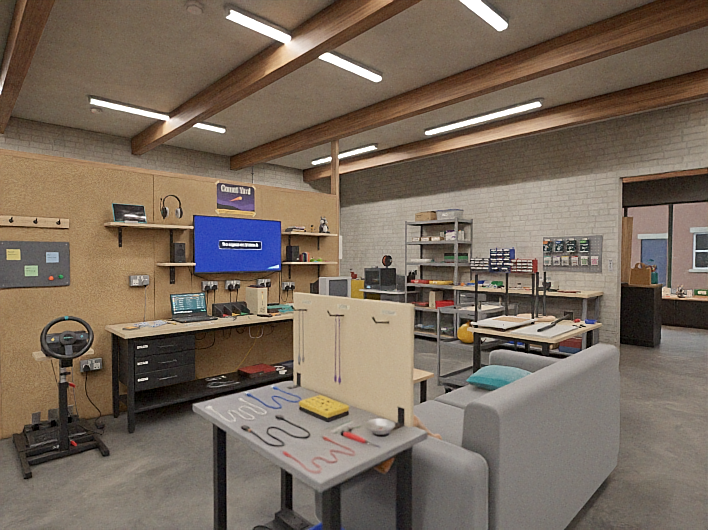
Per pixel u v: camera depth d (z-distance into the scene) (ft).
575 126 17.444
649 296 19.936
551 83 13.141
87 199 10.983
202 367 13.241
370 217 26.329
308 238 16.073
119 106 14.722
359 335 5.215
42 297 10.358
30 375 10.222
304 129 17.862
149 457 8.996
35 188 10.220
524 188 19.192
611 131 16.616
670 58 11.487
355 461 3.880
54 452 8.932
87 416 11.077
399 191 24.574
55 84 13.245
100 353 11.259
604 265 16.879
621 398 12.791
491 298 19.167
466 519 4.458
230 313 12.808
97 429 10.457
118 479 8.103
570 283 17.821
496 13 9.176
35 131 16.822
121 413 11.531
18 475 8.249
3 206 9.810
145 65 11.930
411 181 23.919
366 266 26.655
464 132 17.830
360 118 15.390
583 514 7.010
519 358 9.531
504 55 11.324
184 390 11.790
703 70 12.131
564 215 17.949
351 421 4.827
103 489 7.754
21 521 6.813
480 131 17.289
